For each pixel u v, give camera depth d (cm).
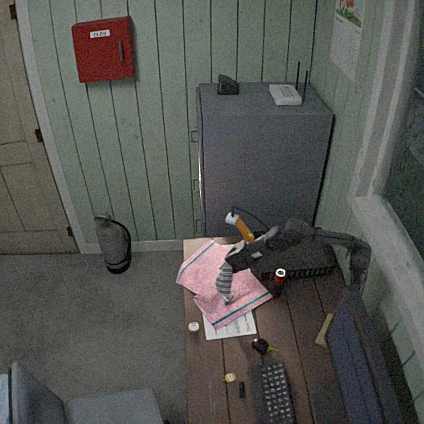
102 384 190.8
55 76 181.1
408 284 110.7
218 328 139.7
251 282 157.3
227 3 164.7
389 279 117.6
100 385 190.2
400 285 110.8
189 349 133.0
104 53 168.1
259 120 158.2
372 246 131.3
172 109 201.6
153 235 263.8
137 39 173.6
